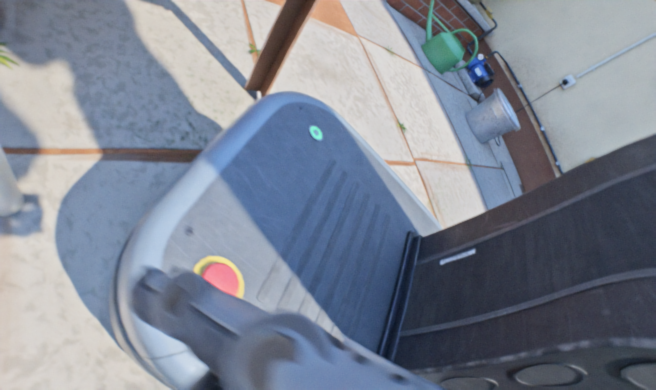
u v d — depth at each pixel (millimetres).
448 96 1792
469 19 2157
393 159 1047
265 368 52
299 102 429
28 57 411
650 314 166
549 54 2065
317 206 375
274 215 330
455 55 1762
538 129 2220
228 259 278
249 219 309
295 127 404
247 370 53
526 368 225
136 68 557
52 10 464
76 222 393
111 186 454
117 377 346
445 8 1990
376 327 359
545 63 2102
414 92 1432
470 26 2250
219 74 701
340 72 1056
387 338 353
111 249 419
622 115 1730
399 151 1096
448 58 1789
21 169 356
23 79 396
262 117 374
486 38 2455
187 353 220
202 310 69
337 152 439
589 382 213
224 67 720
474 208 1367
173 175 539
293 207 351
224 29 772
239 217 302
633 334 166
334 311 330
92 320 357
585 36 1848
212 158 311
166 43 630
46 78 420
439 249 409
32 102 394
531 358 214
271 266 304
